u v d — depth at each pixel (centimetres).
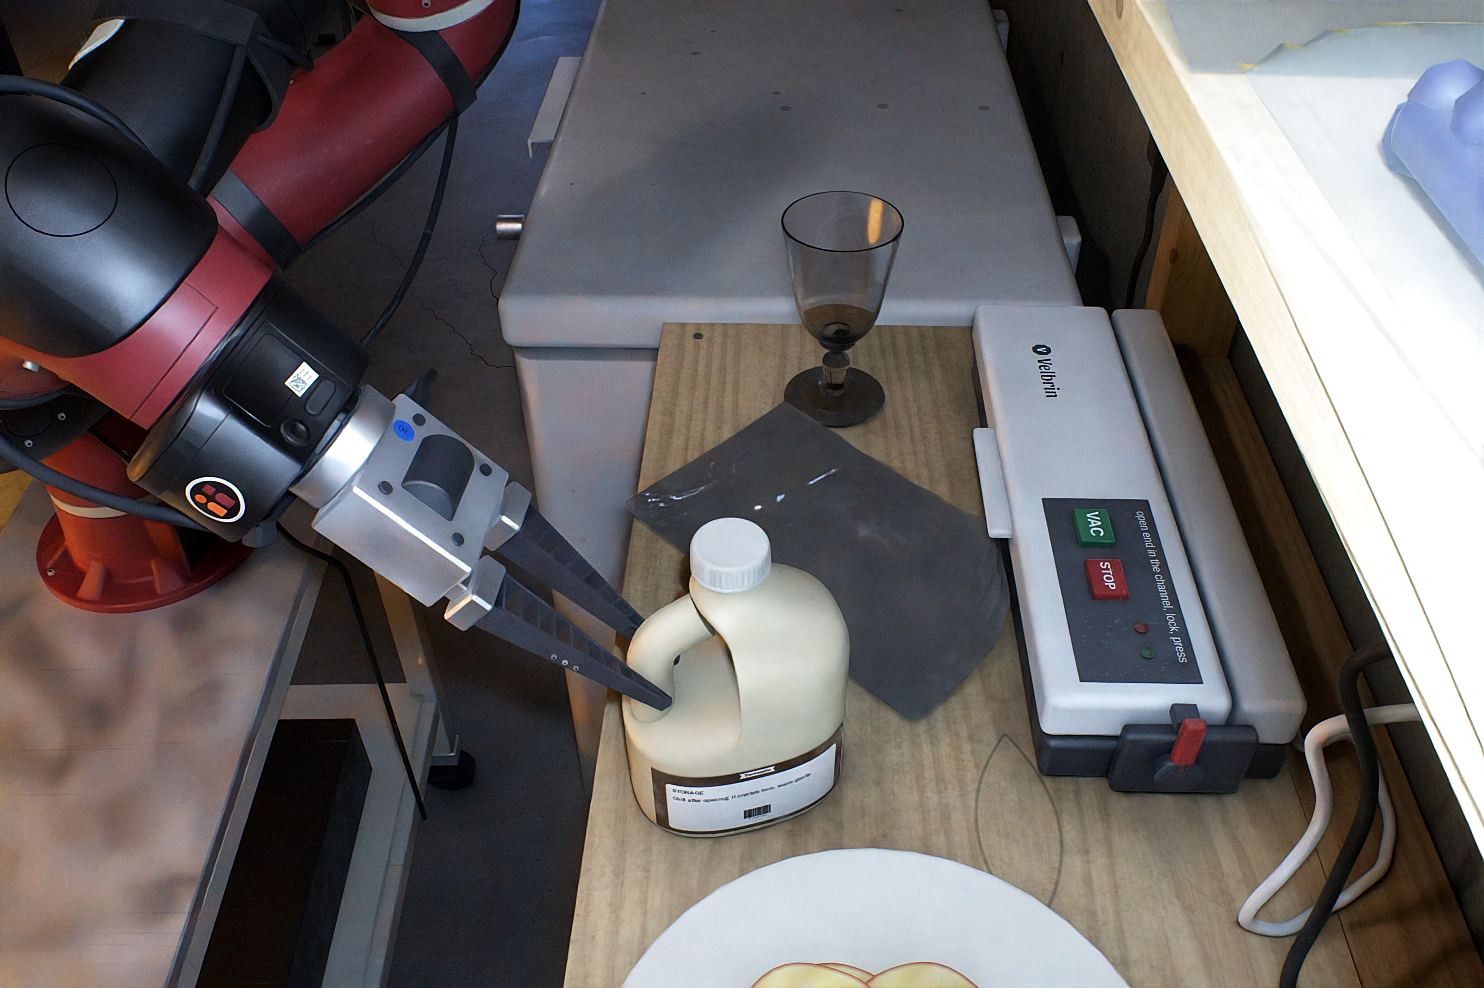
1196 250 91.1
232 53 63.7
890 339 99.5
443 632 197.1
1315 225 19.8
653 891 63.1
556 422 122.5
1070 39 156.9
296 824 133.3
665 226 123.2
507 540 58.3
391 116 84.7
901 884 61.6
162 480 46.9
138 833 91.1
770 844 65.1
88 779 94.7
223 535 49.3
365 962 132.1
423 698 159.9
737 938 59.8
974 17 164.1
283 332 49.0
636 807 66.9
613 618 61.0
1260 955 60.0
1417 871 63.2
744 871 63.9
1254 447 89.0
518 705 186.0
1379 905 61.8
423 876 164.5
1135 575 69.4
